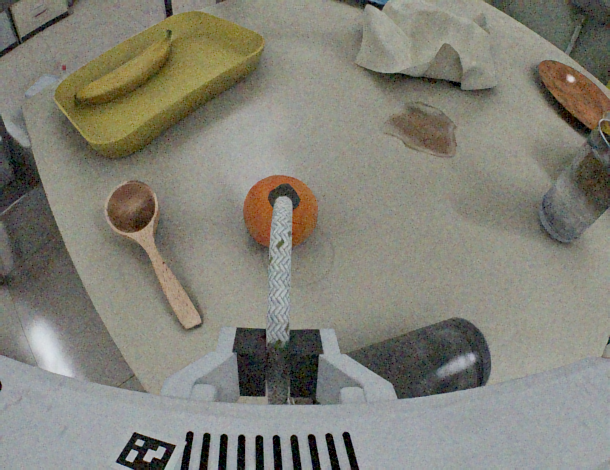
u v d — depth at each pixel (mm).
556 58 604
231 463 52
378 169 383
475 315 298
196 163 374
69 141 387
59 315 960
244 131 403
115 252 311
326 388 101
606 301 304
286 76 464
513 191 381
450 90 476
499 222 355
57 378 64
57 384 62
